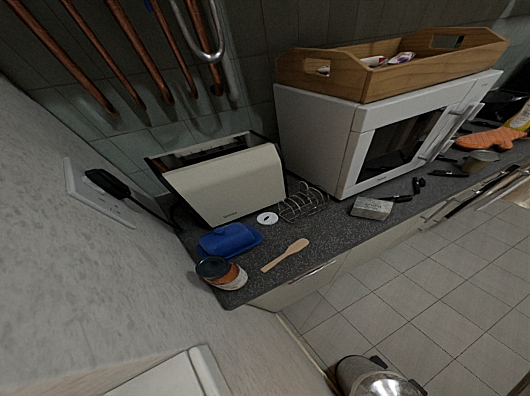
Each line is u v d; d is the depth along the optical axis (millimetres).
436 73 327
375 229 459
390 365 995
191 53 374
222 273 291
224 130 525
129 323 142
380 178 519
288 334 967
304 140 458
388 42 452
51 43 268
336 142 385
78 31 296
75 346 100
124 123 411
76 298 121
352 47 420
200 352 174
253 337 393
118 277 171
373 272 1339
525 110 670
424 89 338
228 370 213
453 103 395
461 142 657
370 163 440
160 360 160
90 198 220
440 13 553
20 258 110
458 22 606
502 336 1051
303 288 818
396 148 442
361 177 474
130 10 303
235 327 343
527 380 928
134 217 320
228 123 515
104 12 293
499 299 1177
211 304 325
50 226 147
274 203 513
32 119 264
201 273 291
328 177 483
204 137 515
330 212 504
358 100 304
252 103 504
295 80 369
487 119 812
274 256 424
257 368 289
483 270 1304
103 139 416
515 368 960
